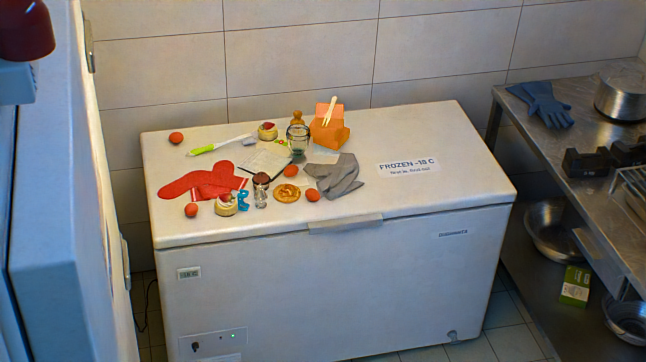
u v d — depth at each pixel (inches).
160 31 118.30
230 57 123.69
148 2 115.06
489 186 116.27
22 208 42.34
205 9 117.75
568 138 125.01
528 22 132.62
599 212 111.87
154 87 123.95
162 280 110.60
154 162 117.65
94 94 78.73
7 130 46.49
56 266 39.49
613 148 118.85
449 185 116.11
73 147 46.87
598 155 116.76
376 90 134.11
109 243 70.42
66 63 53.32
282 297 118.29
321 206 111.56
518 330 140.50
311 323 123.56
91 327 43.68
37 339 42.32
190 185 113.59
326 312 122.75
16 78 43.49
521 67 138.21
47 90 50.81
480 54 134.41
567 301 134.41
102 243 61.09
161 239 105.69
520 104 131.81
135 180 134.25
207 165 117.58
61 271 39.75
